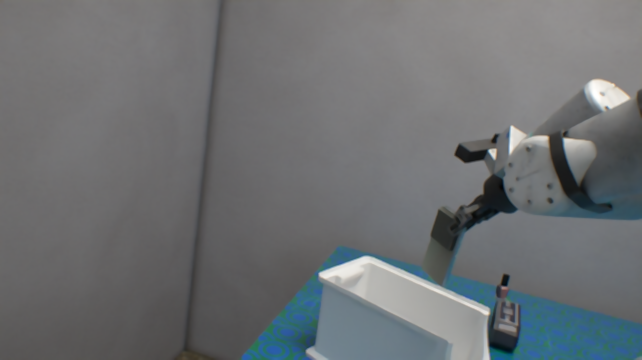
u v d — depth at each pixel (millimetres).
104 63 1354
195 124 1887
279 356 1082
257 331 2097
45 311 1344
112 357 1696
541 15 1557
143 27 1476
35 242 1258
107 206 1498
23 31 1092
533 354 1264
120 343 1724
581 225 1635
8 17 1050
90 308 1525
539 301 1607
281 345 1125
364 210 1853
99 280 1538
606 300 1654
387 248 1854
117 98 1435
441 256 980
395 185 1800
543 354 1272
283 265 2000
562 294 1693
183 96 1765
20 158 1158
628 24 1490
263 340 1133
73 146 1311
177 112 1751
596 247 1633
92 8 1269
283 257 1994
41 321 1338
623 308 1642
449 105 1692
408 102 1731
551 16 1549
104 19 1317
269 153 1928
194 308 2174
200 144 1957
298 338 1164
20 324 1268
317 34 1784
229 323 2133
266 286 2043
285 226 1965
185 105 1791
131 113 1510
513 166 621
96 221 1465
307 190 1908
